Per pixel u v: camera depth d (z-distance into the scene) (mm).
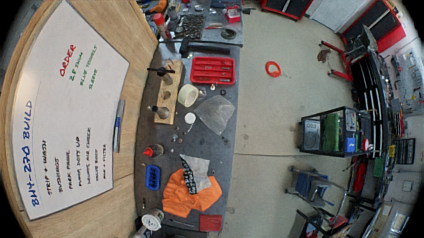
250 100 1614
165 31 690
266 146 1524
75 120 253
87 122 310
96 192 315
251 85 1644
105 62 357
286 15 1889
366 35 641
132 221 538
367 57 989
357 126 703
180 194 597
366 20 740
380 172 611
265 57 1710
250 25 1814
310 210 1338
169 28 761
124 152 563
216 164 642
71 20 137
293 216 1343
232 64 715
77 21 161
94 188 309
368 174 1167
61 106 192
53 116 163
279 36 1782
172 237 568
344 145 680
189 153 652
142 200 608
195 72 716
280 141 1530
